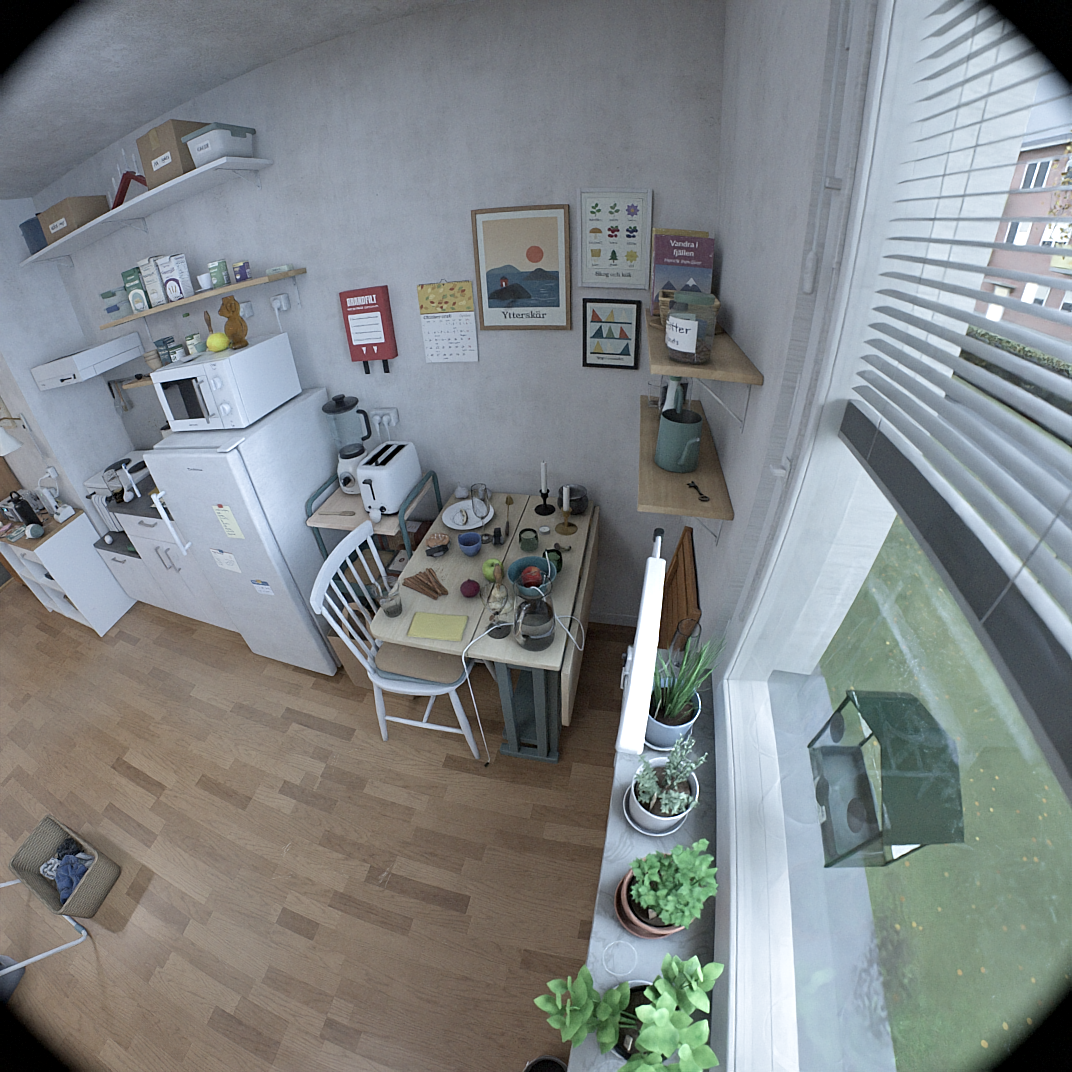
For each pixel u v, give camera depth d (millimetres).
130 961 924
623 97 944
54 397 1722
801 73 407
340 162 1181
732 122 809
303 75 996
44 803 1308
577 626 1309
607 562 2014
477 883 1285
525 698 1792
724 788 720
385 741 1745
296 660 1967
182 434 1463
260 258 1438
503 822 1468
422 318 1500
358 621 1486
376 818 1470
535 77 948
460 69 957
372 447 1904
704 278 1067
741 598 837
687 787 732
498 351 1534
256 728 1761
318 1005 928
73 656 2029
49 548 1816
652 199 1117
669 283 1099
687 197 1089
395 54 942
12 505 1882
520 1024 919
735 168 828
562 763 1657
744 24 610
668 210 1127
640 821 732
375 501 1597
